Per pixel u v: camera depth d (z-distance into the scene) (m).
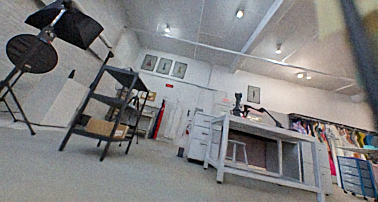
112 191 0.528
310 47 3.933
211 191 0.798
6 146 0.733
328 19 0.432
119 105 1.113
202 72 5.639
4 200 0.353
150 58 5.663
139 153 1.445
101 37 3.344
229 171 1.044
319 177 1.159
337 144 4.504
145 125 4.702
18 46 1.558
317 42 3.728
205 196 0.701
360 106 5.668
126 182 0.641
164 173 0.934
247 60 5.118
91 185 0.535
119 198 0.491
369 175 2.201
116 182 0.615
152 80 5.328
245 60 4.705
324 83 5.381
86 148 1.111
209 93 5.326
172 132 4.555
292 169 1.781
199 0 3.367
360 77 0.214
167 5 3.697
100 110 4.084
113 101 1.010
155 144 2.899
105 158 0.955
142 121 4.741
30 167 0.563
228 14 3.543
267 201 0.861
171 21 4.185
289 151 1.896
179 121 4.752
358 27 0.236
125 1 3.879
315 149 1.243
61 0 1.475
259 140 2.464
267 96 5.484
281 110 5.315
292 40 3.848
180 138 4.642
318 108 5.476
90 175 0.623
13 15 1.805
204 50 5.134
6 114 1.968
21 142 0.863
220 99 5.273
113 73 1.173
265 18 3.286
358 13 0.245
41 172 0.543
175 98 5.139
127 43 4.695
